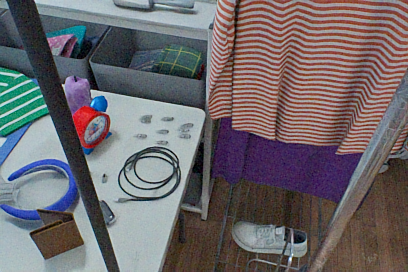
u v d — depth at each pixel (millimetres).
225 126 1227
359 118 885
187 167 1063
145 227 941
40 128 1147
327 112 919
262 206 1847
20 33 353
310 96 893
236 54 853
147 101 1235
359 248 1721
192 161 1086
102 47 1331
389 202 1882
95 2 1146
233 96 937
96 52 1292
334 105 900
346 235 1761
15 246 904
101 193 1002
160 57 1434
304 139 998
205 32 1065
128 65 1582
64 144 461
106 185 1019
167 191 1010
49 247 857
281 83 901
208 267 1645
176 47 1462
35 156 1078
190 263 1654
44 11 1136
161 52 1453
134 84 1275
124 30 1497
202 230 1756
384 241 1747
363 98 861
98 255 893
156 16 1106
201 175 1582
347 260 1683
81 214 961
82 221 949
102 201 969
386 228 1790
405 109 374
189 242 1717
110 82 1293
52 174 1039
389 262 1683
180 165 1067
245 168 1352
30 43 358
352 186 477
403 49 748
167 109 1213
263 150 1255
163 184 1018
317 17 745
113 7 1131
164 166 1064
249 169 1346
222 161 1365
